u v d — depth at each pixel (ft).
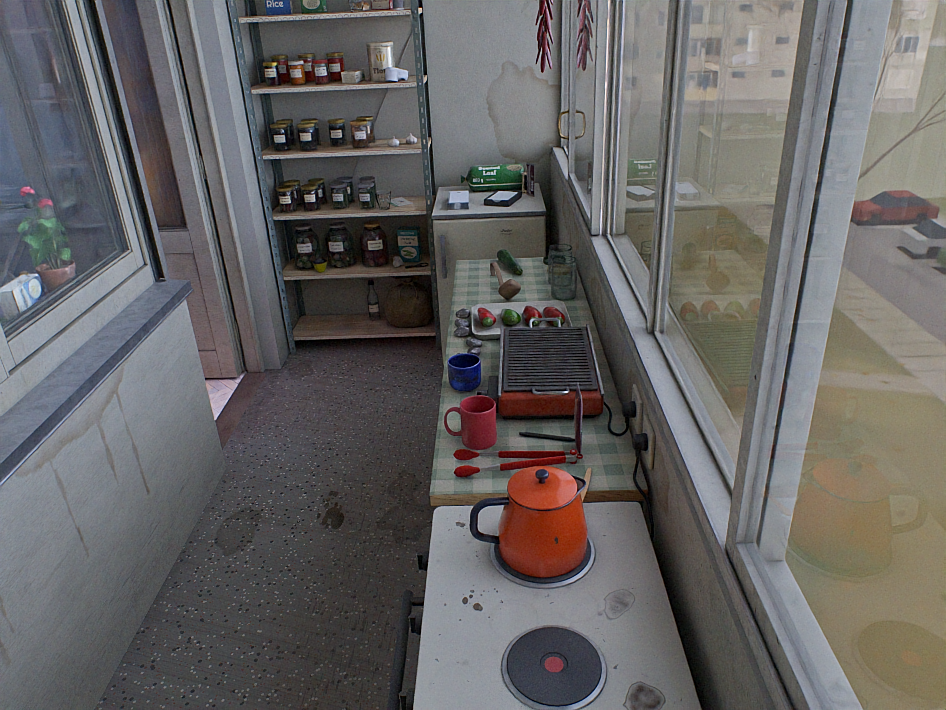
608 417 5.674
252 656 7.243
